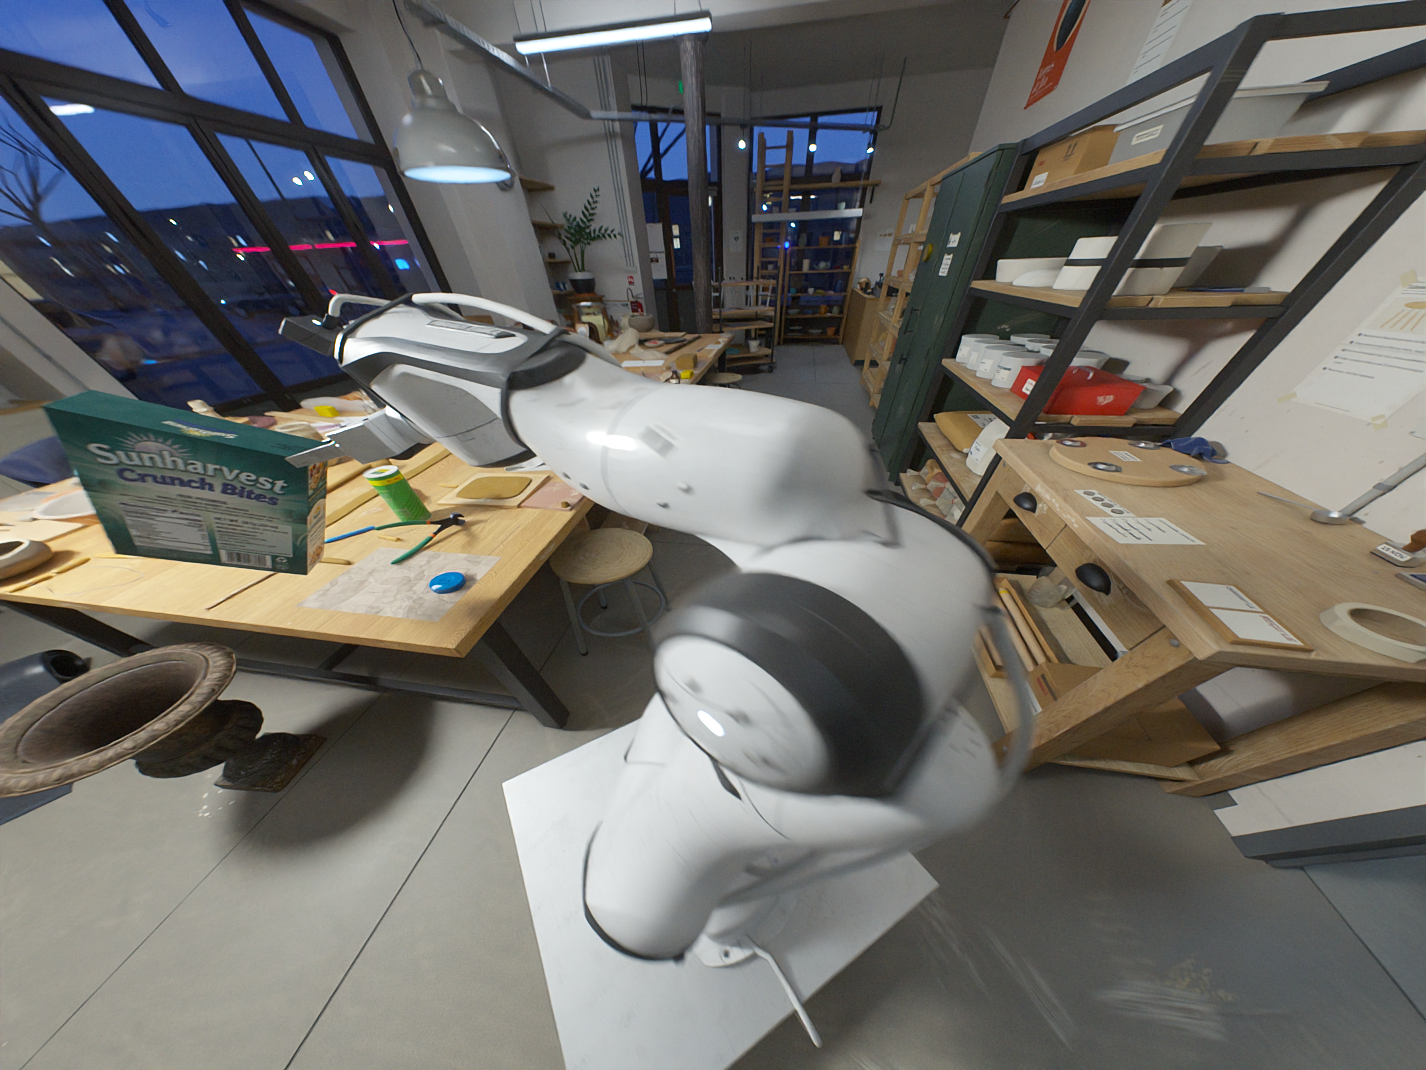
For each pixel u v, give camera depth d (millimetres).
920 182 5281
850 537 193
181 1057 765
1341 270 894
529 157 4594
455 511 1083
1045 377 1145
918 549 192
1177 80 834
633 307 5298
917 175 5239
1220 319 1154
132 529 540
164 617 808
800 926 513
